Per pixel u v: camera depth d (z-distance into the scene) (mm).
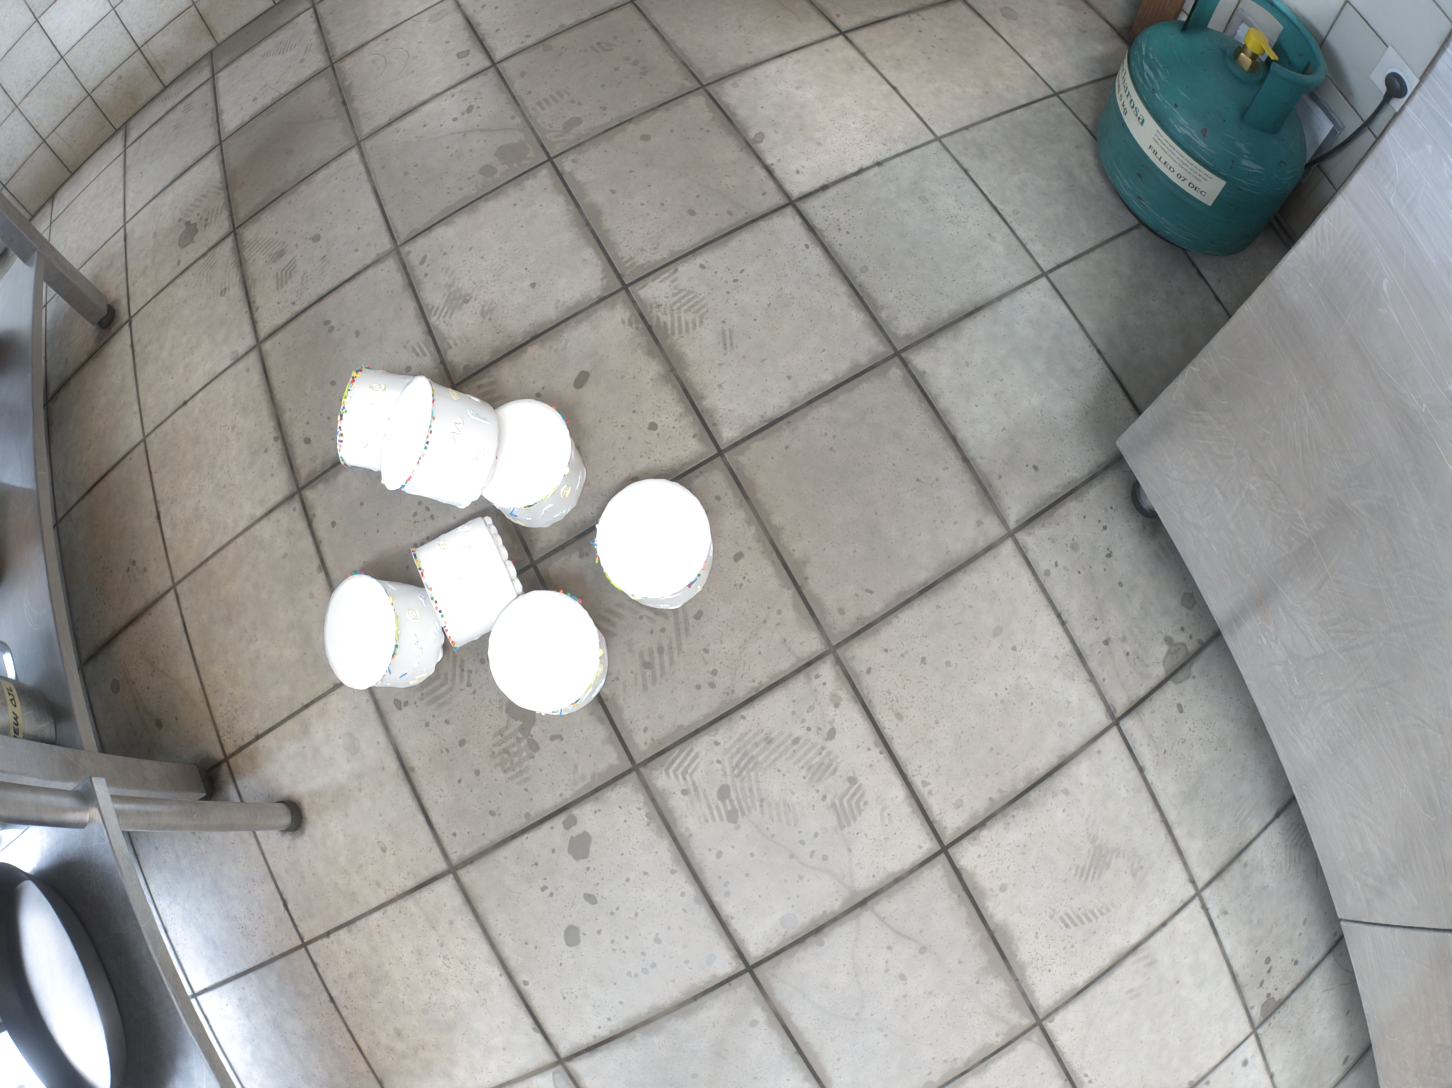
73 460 1032
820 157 1106
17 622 691
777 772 917
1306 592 622
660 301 1053
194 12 1131
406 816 907
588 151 1117
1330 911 839
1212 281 1059
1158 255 1068
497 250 1080
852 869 889
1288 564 635
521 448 905
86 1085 425
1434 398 388
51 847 489
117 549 993
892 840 896
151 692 942
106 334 1086
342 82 1186
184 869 883
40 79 923
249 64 1226
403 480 820
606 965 866
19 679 675
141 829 583
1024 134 1119
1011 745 917
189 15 1128
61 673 677
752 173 1100
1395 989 591
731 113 1129
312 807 908
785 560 972
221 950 858
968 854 889
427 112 1152
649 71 1154
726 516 985
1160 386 1019
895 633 950
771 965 864
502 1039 842
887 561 970
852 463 998
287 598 971
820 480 994
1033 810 898
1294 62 783
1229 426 643
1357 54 732
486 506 994
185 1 1088
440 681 945
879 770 915
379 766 921
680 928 876
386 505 997
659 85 1146
